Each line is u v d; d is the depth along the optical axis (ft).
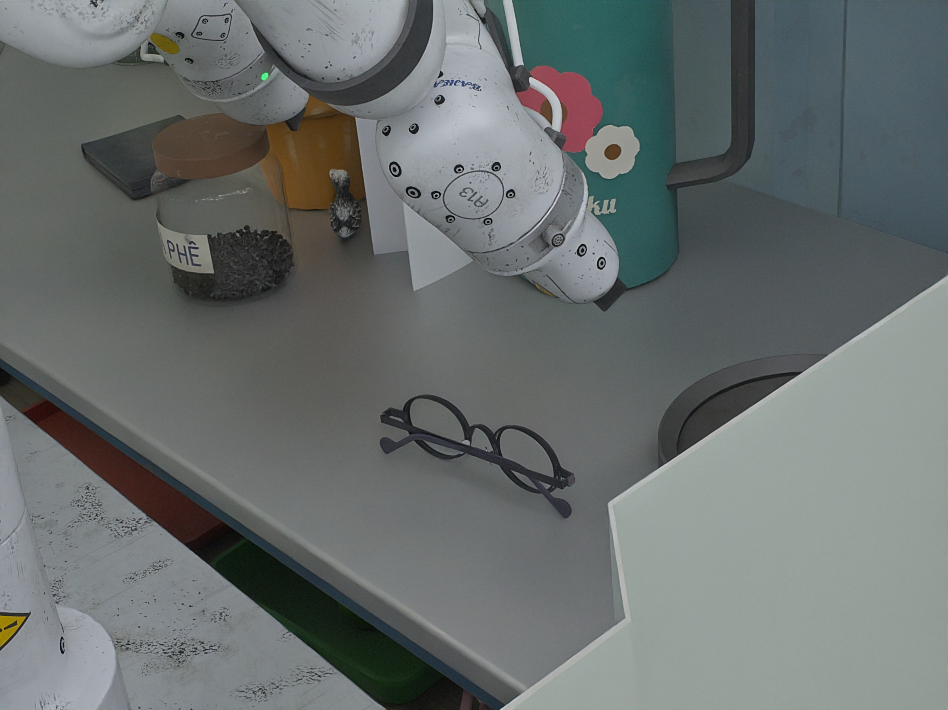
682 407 3.205
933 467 1.139
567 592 2.853
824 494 1.044
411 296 3.824
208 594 3.145
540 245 2.829
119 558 3.270
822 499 1.045
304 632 4.328
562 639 2.749
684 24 4.569
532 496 3.104
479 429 3.317
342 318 3.763
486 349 3.586
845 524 1.078
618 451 3.206
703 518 0.954
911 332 1.052
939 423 1.122
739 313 3.621
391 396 3.455
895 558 1.146
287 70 2.497
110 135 4.839
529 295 3.777
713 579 0.985
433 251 3.837
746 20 3.420
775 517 1.011
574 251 2.867
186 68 3.357
